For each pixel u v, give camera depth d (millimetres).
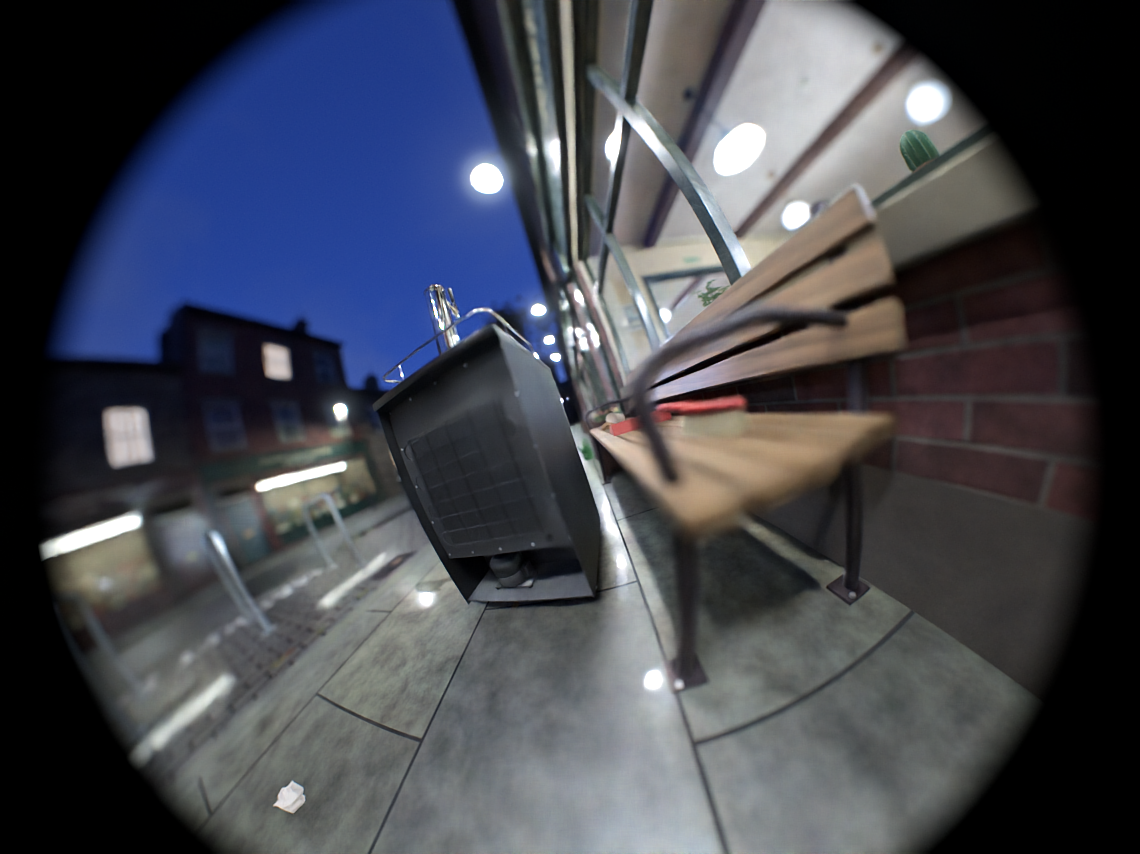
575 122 501
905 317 110
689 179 356
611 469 1878
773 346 315
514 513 571
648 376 196
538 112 584
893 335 107
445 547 657
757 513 649
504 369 488
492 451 541
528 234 4020
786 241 199
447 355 452
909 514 158
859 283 125
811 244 163
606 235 1047
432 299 553
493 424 509
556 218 1532
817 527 386
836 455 134
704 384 604
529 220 3671
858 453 132
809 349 239
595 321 2177
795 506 461
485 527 585
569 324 4068
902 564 162
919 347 105
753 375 391
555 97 402
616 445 590
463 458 561
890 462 191
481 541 598
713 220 386
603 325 1936
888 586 184
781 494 144
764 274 274
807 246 170
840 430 158
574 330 4050
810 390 339
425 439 572
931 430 114
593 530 811
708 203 372
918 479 142
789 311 169
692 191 376
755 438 252
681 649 270
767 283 276
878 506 220
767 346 330
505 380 494
